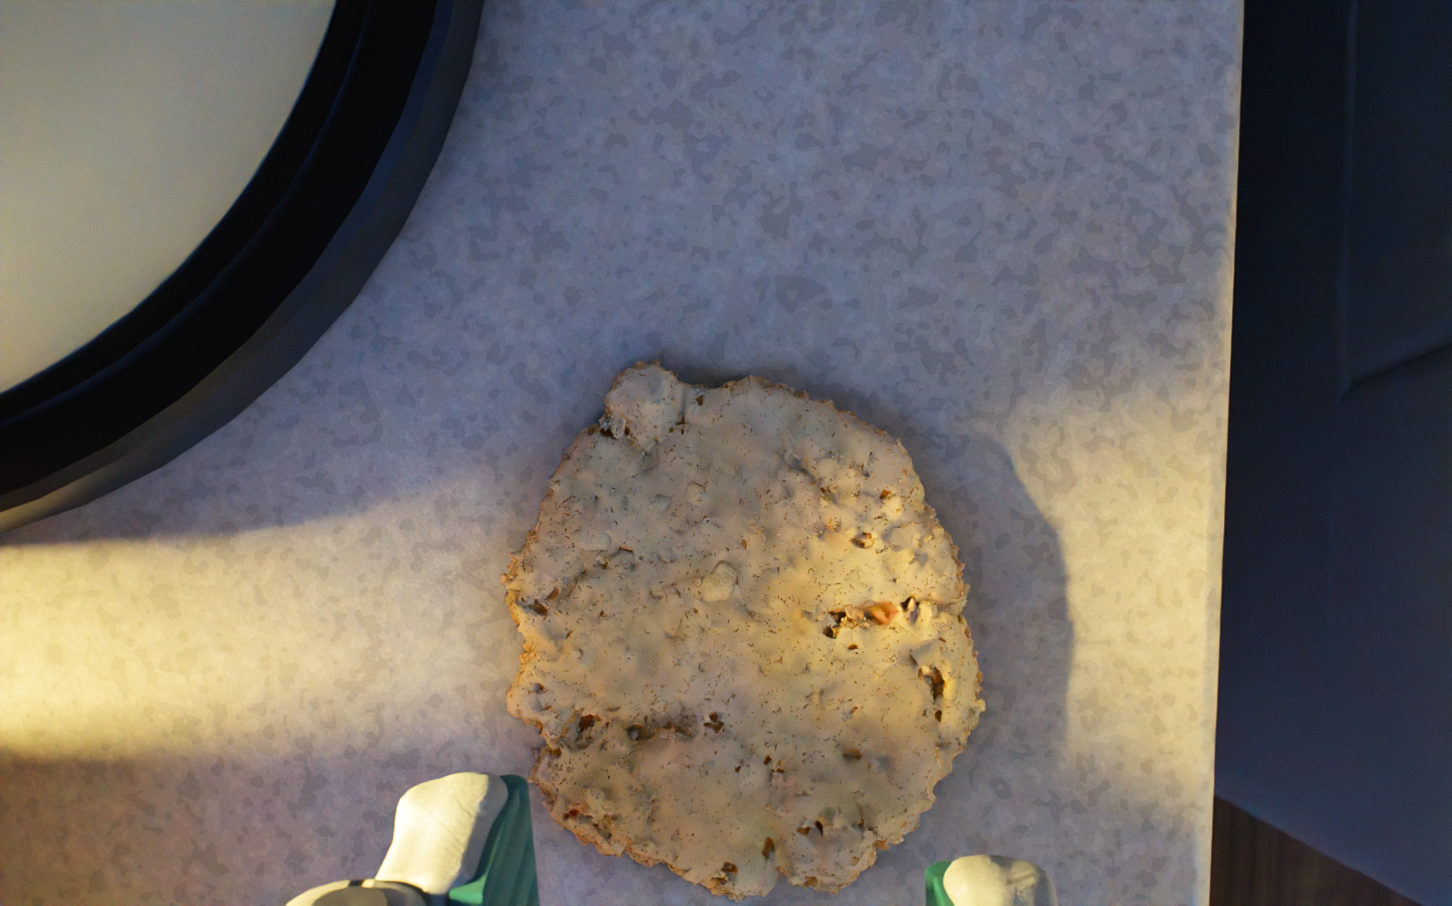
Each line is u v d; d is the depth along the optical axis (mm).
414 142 323
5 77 242
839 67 339
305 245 320
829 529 326
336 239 318
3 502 318
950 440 336
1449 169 538
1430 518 537
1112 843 332
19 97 247
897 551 325
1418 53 573
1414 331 565
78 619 340
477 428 339
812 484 326
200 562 340
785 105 339
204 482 340
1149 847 332
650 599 326
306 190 325
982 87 338
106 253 287
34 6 239
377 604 338
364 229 321
